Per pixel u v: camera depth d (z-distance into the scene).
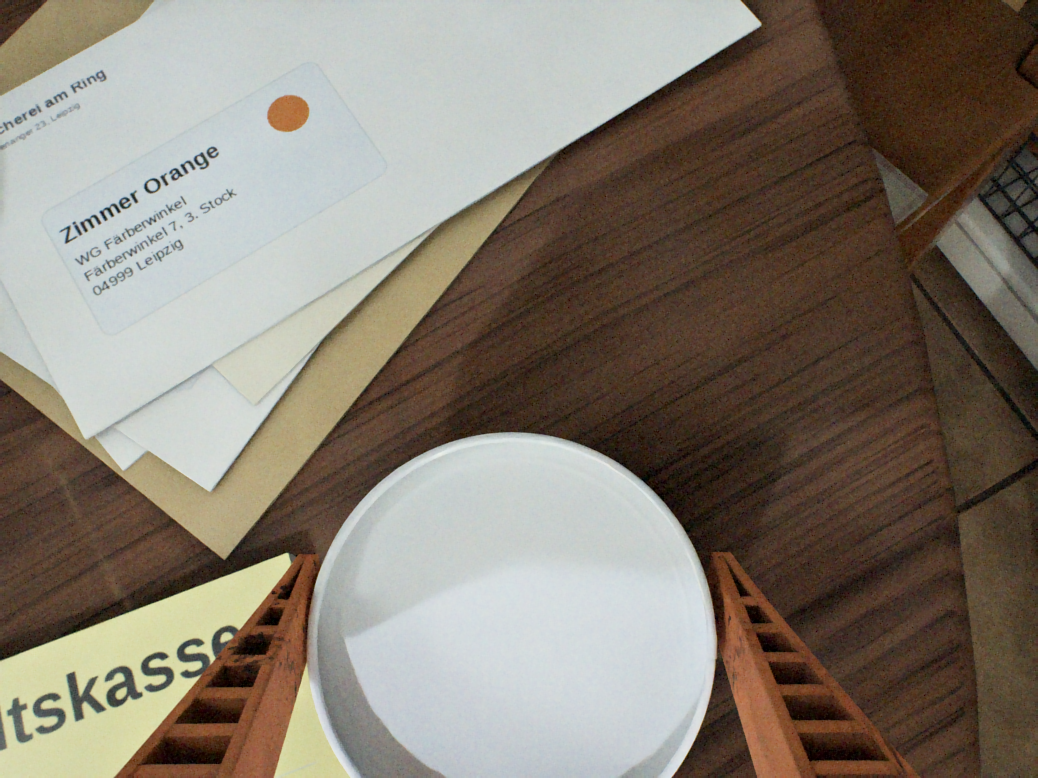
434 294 0.246
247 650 0.157
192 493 0.234
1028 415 0.984
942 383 1.000
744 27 0.260
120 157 0.259
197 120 0.261
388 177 0.253
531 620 0.172
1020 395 0.991
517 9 0.266
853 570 0.220
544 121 0.255
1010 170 0.970
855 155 0.253
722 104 0.260
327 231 0.249
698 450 0.231
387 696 0.170
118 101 0.265
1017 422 0.983
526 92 0.258
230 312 0.243
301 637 0.167
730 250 0.247
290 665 0.159
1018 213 0.951
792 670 0.150
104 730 0.214
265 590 0.221
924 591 0.218
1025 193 0.962
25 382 0.246
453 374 0.241
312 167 0.255
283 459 0.235
